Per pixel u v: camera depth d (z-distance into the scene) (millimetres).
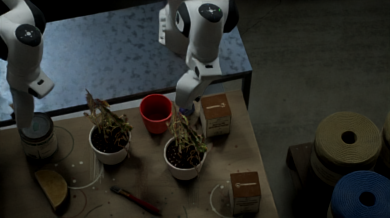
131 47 3094
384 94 3859
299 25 4069
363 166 3262
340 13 4111
